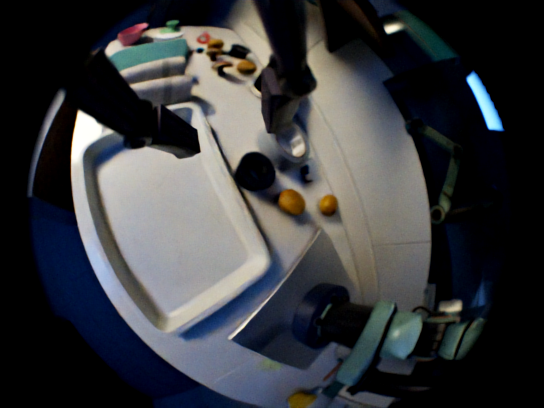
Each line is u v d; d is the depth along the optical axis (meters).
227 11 0.259
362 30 0.112
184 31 0.203
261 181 0.252
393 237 0.326
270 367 0.224
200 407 0.322
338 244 0.404
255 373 0.202
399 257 0.324
